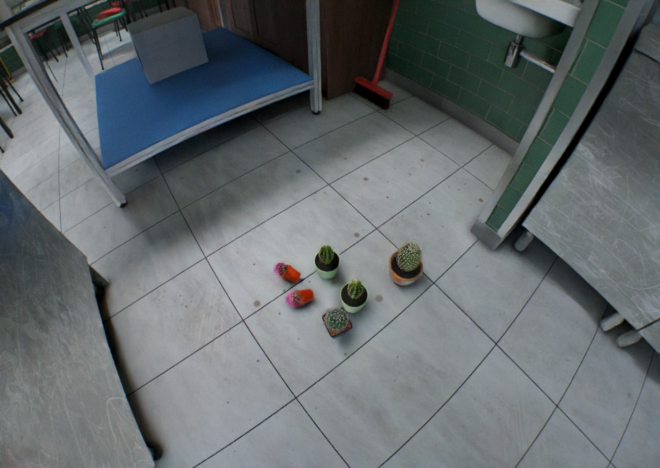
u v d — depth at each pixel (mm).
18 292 446
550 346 843
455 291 985
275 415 761
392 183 1293
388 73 1838
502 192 914
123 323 908
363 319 936
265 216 1188
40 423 320
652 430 604
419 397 784
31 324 442
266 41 2002
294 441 718
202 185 1301
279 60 1576
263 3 1762
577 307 919
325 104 1688
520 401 749
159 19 1395
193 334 899
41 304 511
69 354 520
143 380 798
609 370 764
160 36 1343
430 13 1344
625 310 715
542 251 1073
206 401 776
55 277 630
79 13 2909
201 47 1534
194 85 1434
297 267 1051
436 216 1183
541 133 701
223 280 1019
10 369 323
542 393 755
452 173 1337
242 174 1337
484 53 1246
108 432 480
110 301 956
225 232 1143
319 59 1363
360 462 683
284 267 984
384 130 1530
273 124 1571
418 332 904
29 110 2036
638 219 590
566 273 1007
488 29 1155
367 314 946
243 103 1290
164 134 1167
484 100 1398
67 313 604
